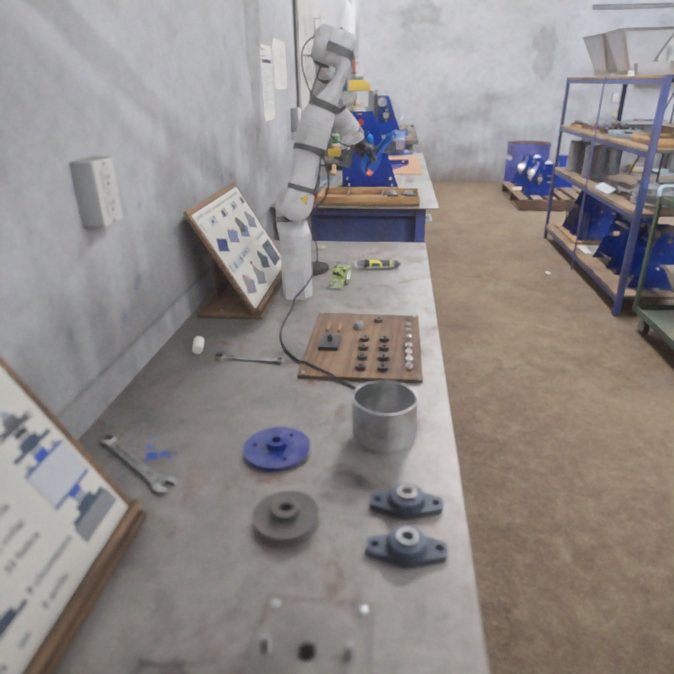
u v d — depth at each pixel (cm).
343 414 107.1
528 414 244.2
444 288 393.7
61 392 95.1
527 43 721.2
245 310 153.6
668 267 304.1
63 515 70.4
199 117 156.3
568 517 186.5
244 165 203.4
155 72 127.4
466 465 212.4
